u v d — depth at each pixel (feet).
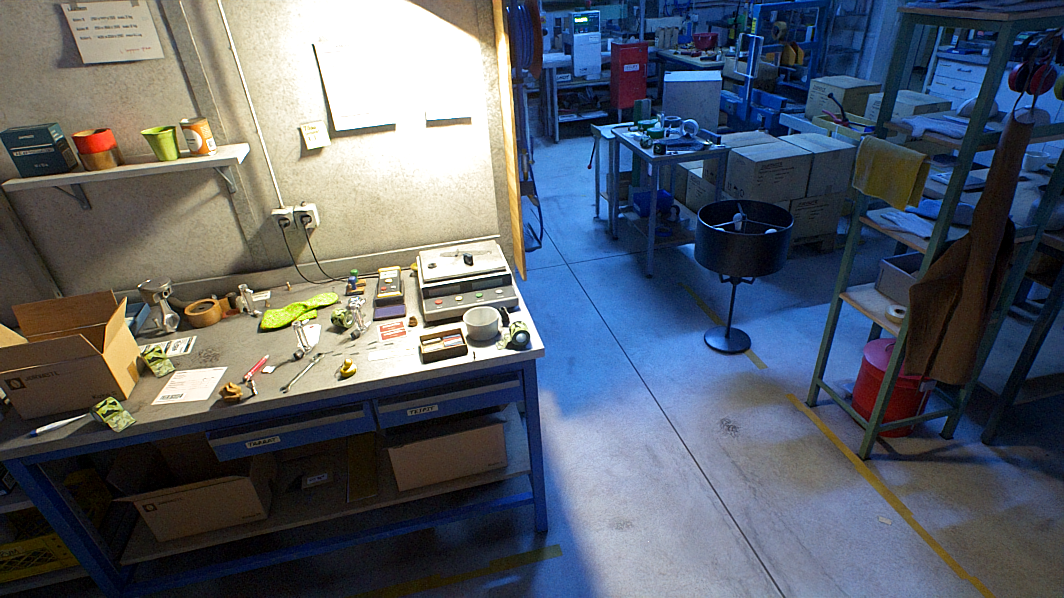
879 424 7.329
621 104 20.357
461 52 6.084
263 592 6.502
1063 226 6.617
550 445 8.202
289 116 6.002
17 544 6.023
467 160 6.680
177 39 5.431
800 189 11.730
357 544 6.313
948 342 6.316
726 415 8.518
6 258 6.045
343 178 6.450
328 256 6.866
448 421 7.610
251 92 5.809
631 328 10.631
